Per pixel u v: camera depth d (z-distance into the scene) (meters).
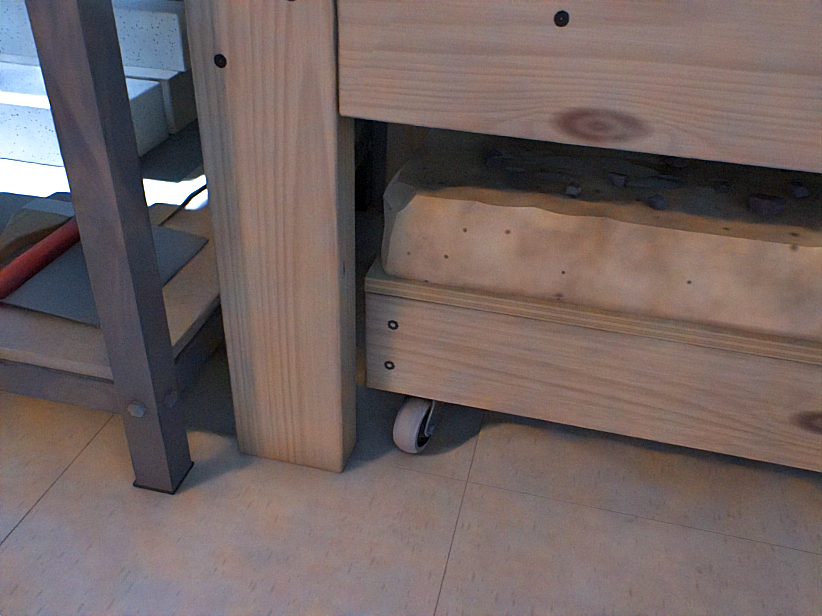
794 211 0.507
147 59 0.882
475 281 0.522
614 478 0.611
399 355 0.566
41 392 0.554
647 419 0.544
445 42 0.405
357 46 0.417
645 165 0.564
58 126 0.425
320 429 0.580
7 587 0.508
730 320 0.494
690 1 0.368
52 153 0.795
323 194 0.470
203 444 0.625
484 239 0.504
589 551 0.550
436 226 0.508
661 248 0.480
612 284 0.499
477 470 0.612
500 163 0.557
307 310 0.522
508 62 0.403
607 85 0.397
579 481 0.606
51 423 0.639
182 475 0.587
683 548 0.555
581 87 0.401
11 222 0.674
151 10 0.853
